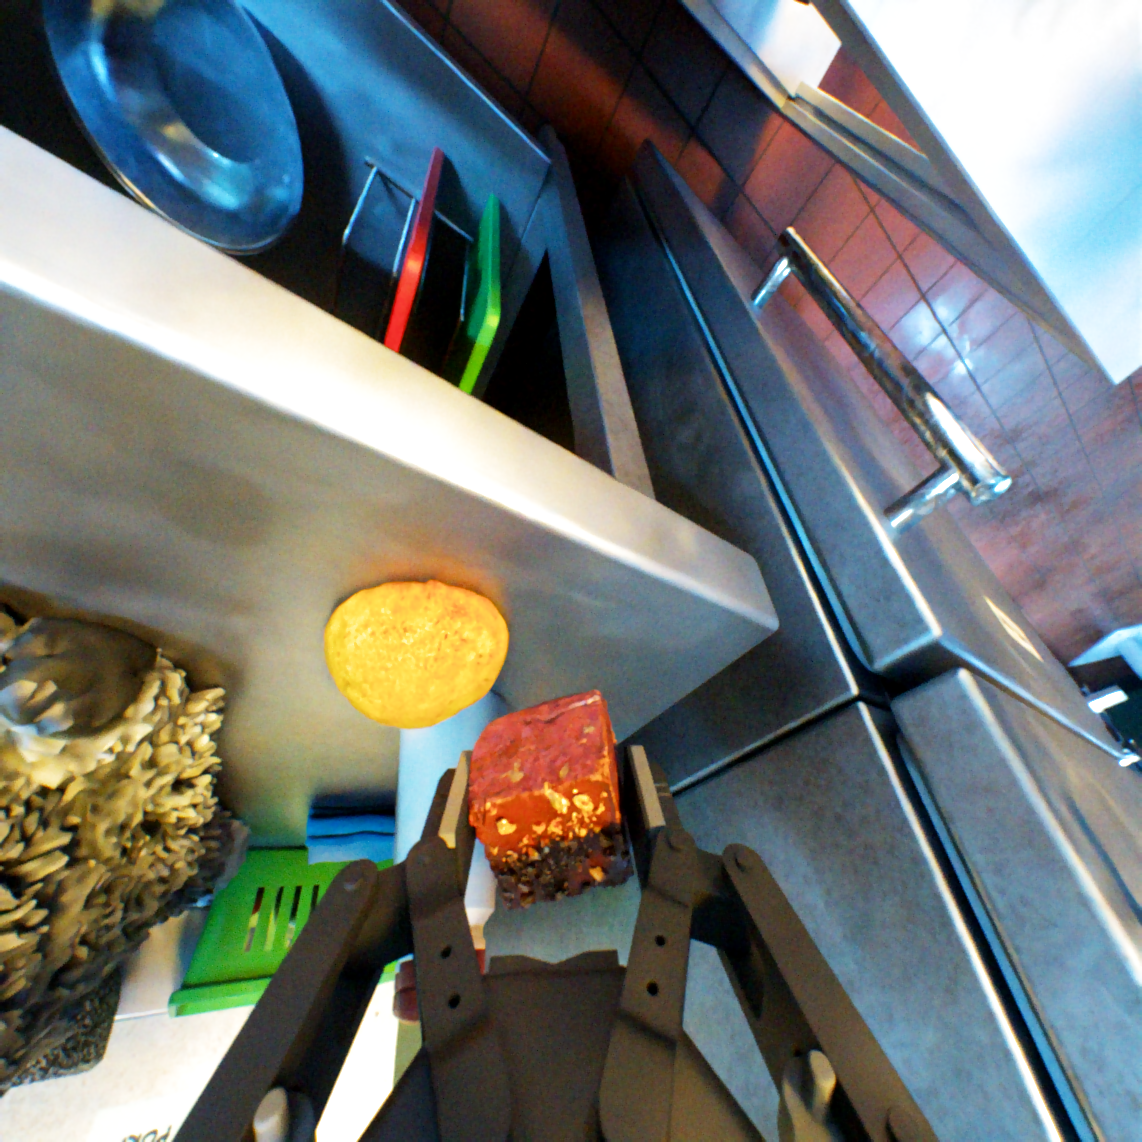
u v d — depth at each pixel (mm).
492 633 178
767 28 624
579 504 171
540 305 992
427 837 124
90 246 100
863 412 680
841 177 898
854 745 253
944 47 194
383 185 605
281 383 114
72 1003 159
